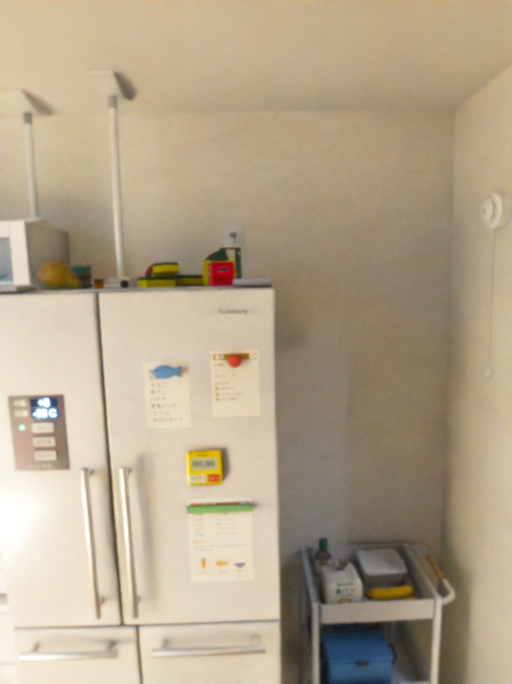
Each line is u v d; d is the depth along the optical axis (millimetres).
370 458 1780
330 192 1637
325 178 1629
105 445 1023
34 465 1020
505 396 1348
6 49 1115
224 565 1068
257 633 1096
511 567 1329
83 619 1079
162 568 1066
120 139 1591
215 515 1050
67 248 1621
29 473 1025
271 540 1063
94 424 1013
